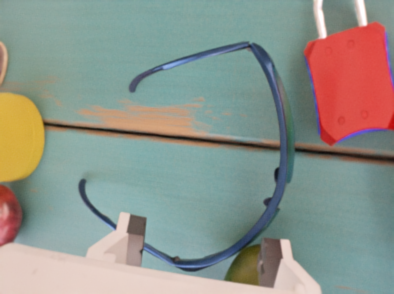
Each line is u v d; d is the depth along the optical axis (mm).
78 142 401
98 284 207
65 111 405
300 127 338
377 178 320
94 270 213
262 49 313
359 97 304
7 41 427
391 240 317
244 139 352
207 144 362
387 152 318
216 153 359
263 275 261
